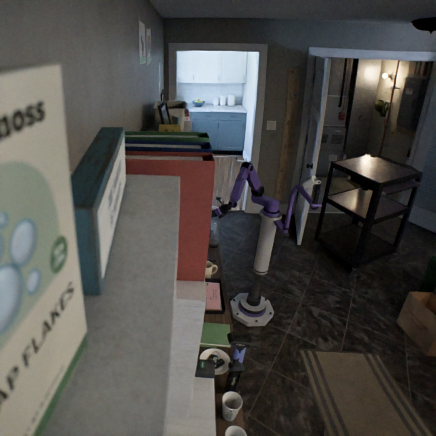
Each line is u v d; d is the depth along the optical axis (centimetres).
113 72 96.0
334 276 286.6
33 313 15.1
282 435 163.1
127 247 34.6
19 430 14.0
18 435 13.9
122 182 44.2
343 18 275.6
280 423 169.3
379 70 434.0
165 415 17.4
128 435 16.3
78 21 61.7
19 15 38.6
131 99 132.5
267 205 222.5
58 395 18.2
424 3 160.6
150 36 206.3
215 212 220.4
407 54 311.6
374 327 225.4
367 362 198.8
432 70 321.0
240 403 112.1
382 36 312.8
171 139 77.8
